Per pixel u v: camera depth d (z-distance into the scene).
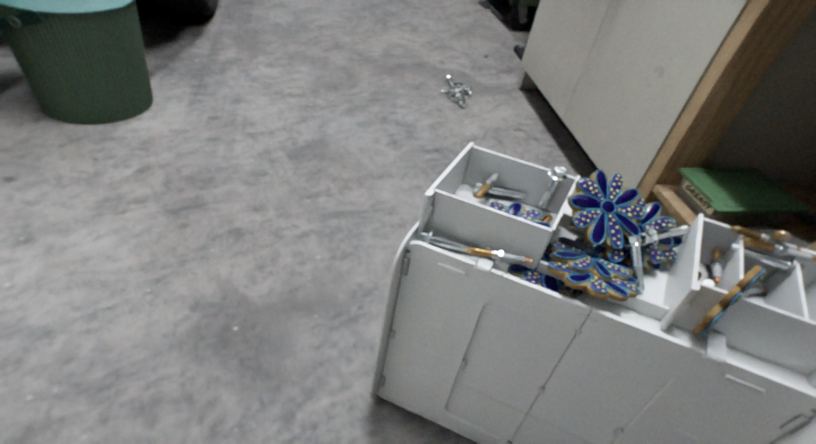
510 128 1.754
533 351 0.691
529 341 0.682
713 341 0.579
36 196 1.229
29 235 1.131
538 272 0.646
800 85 1.102
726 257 0.666
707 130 1.100
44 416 0.839
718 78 1.013
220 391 0.898
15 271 1.053
